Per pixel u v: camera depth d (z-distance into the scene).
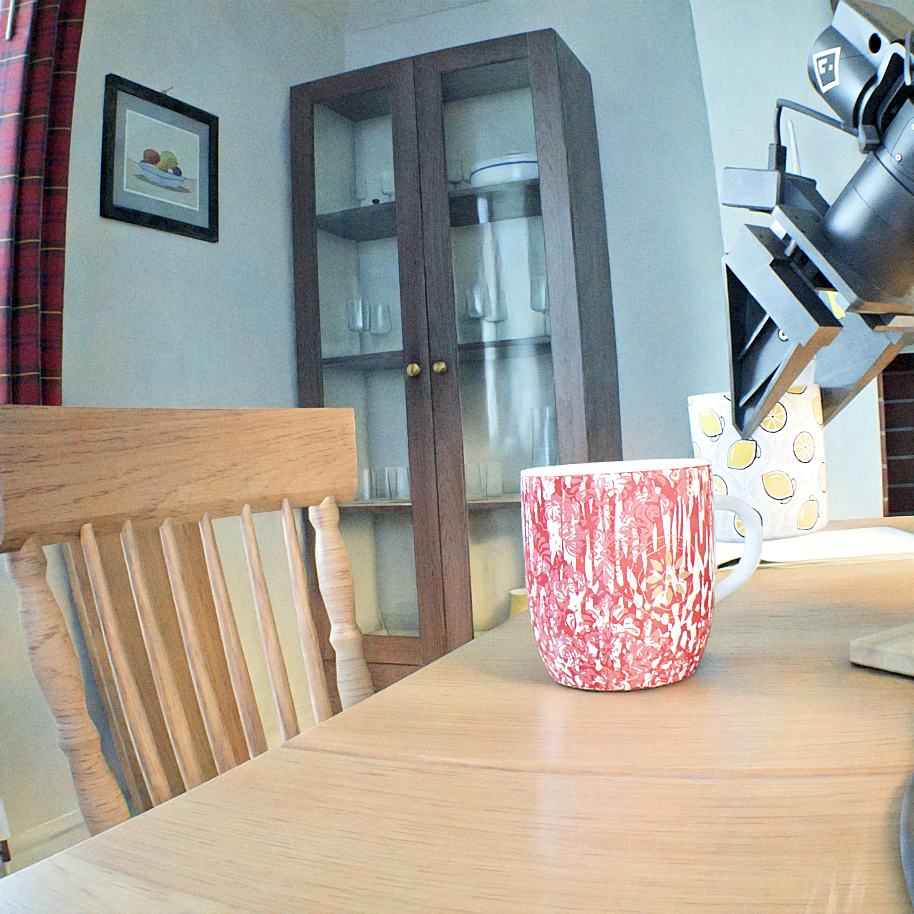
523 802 0.262
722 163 2.078
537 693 0.384
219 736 0.683
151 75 2.045
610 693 0.374
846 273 0.431
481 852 0.227
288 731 0.761
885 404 2.300
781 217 0.447
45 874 0.207
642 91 2.561
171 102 2.086
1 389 1.476
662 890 0.195
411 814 0.257
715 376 2.507
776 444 0.494
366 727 0.348
